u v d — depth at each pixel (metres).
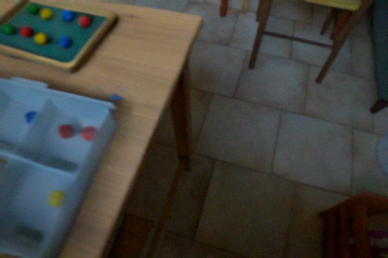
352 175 1.026
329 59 1.107
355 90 1.233
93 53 0.416
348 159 1.060
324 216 0.912
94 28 0.435
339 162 1.056
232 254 0.905
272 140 1.117
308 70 1.302
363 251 0.634
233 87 1.263
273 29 1.455
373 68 1.299
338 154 1.074
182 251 0.916
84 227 0.286
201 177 1.046
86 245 0.276
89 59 0.410
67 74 0.397
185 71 0.519
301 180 1.026
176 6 1.580
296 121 1.158
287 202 0.987
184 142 0.805
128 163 0.321
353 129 1.129
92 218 0.290
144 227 0.793
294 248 0.904
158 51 0.413
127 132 0.343
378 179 1.012
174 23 0.445
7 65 0.413
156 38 0.428
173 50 0.413
